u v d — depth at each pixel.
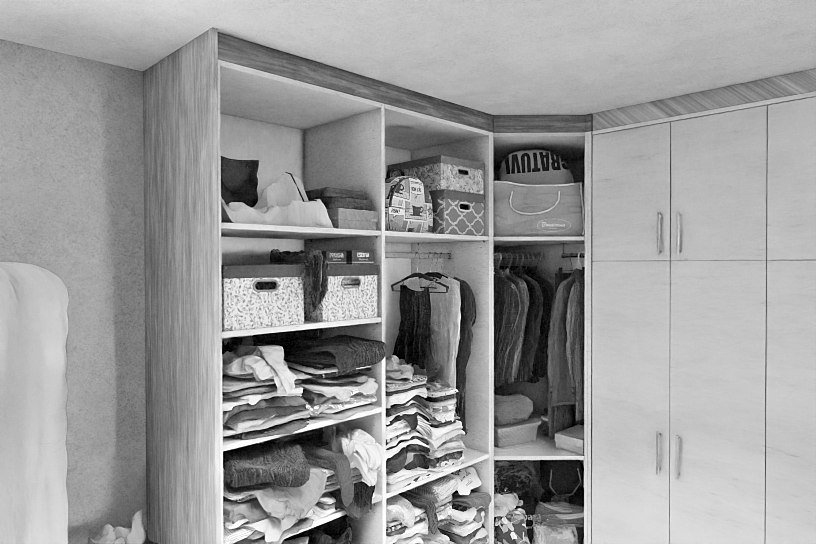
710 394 2.423
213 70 1.770
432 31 1.808
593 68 2.156
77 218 2.021
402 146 3.058
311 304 2.162
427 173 2.657
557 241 2.994
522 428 3.011
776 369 2.250
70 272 2.006
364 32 1.814
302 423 2.042
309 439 2.490
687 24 1.760
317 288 2.042
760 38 1.872
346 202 2.216
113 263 2.106
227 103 2.231
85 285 2.040
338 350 2.085
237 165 2.209
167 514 2.050
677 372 2.518
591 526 2.823
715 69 2.170
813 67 2.151
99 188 2.070
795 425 2.208
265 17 1.702
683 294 2.496
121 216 2.124
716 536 2.412
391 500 2.451
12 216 1.885
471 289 2.782
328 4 1.618
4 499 1.598
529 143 2.990
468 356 2.722
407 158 3.165
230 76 1.910
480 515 2.775
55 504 1.649
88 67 2.042
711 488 2.424
